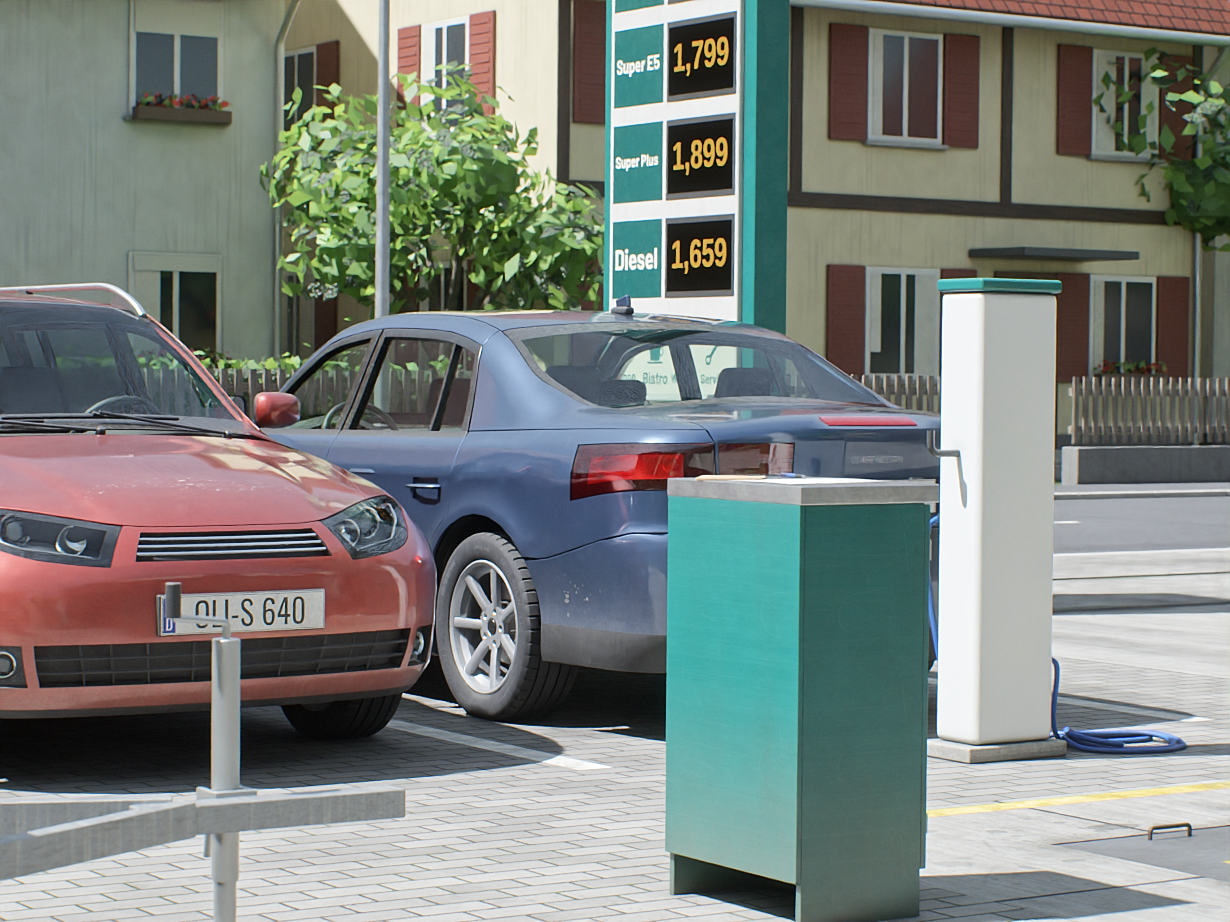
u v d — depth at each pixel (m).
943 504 9.021
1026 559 8.993
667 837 6.585
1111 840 7.446
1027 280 8.955
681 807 6.537
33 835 4.532
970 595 8.915
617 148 14.918
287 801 4.976
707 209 14.245
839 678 6.225
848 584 6.231
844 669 6.232
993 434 8.905
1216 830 7.626
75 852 4.608
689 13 14.363
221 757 5.002
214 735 5.008
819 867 6.210
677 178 14.454
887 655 6.295
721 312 14.151
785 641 6.201
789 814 6.193
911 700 6.335
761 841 6.279
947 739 9.028
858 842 6.266
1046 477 9.028
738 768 6.350
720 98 14.145
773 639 6.237
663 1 14.554
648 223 14.682
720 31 14.133
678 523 6.538
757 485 6.282
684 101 14.405
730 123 14.068
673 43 14.475
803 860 6.186
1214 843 7.412
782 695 6.211
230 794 4.983
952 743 8.979
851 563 6.234
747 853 6.323
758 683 6.285
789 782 6.192
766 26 13.973
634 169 14.787
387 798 5.082
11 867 4.484
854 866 6.262
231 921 5.019
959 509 8.956
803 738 6.177
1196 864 7.088
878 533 6.272
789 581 6.187
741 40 14.017
